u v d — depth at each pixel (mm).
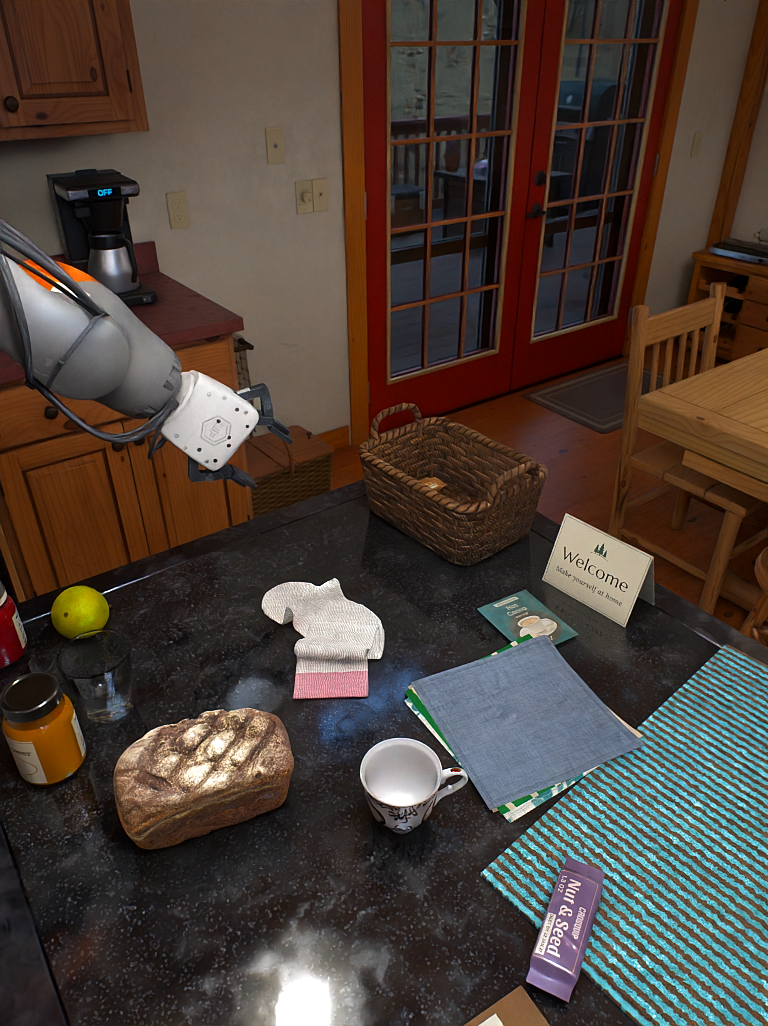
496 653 958
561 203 3596
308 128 2691
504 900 689
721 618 2434
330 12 2559
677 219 4161
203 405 937
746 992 619
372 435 1216
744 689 904
